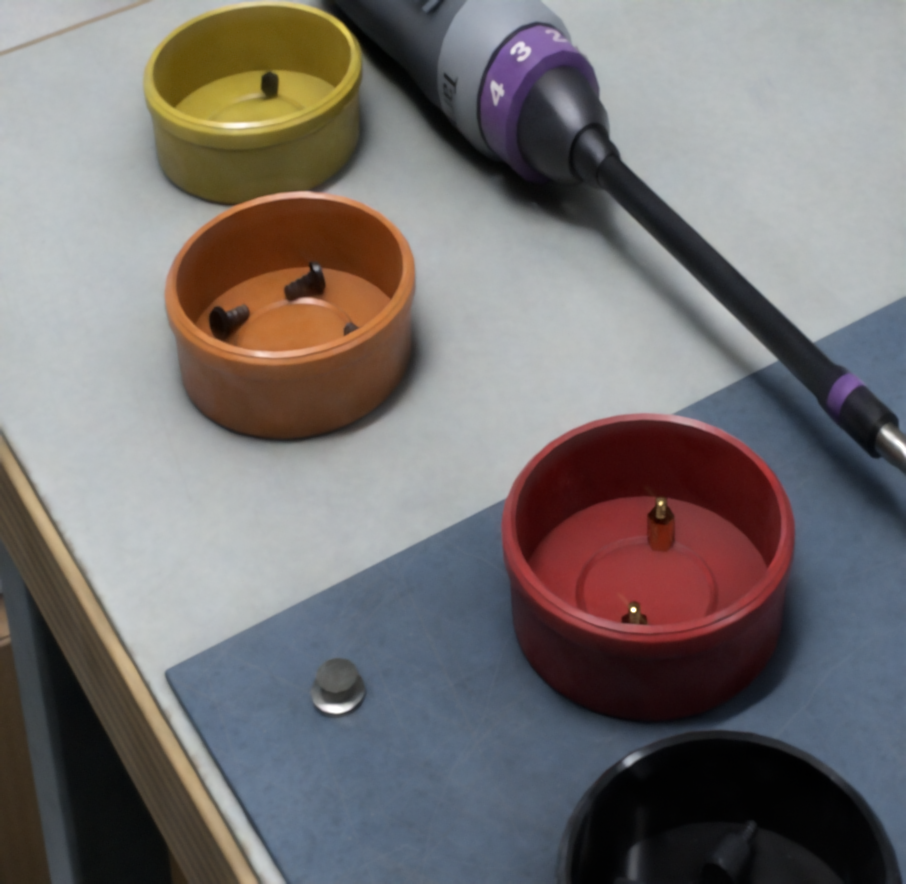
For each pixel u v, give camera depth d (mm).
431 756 474
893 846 449
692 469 520
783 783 441
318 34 678
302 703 487
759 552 510
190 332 556
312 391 553
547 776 468
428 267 614
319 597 513
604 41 702
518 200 636
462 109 635
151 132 675
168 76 670
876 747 469
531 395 569
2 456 562
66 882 805
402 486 544
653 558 510
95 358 590
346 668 487
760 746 440
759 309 548
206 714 486
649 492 526
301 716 485
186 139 634
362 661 496
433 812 462
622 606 499
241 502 543
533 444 554
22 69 707
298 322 590
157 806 505
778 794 443
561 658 479
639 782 441
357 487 545
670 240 576
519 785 466
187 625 511
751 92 674
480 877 448
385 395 568
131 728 508
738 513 515
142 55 710
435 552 522
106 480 552
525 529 507
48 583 548
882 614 499
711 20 708
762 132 657
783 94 672
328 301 596
